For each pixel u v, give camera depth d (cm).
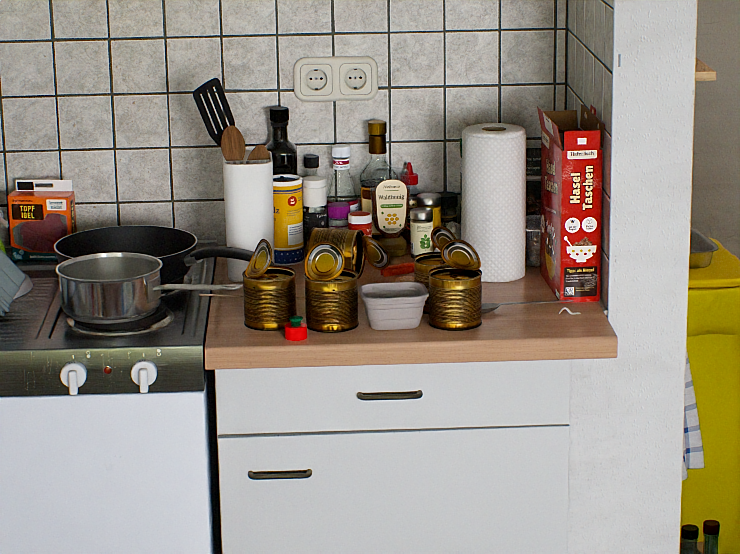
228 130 315.8
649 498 308.3
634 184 293.6
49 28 332.7
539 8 335.4
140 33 333.7
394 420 291.1
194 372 286.0
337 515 294.9
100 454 289.5
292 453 291.8
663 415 304.4
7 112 336.5
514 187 313.5
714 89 496.9
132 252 328.1
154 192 341.6
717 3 490.7
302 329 287.6
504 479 294.5
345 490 293.8
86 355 284.6
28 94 335.8
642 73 288.9
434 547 297.1
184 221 343.4
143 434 288.8
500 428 292.2
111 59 334.8
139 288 290.7
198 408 288.1
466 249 291.6
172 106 337.5
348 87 336.8
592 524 309.1
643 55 288.1
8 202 341.1
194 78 336.2
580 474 306.6
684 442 365.5
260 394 289.0
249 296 292.8
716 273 385.7
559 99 340.0
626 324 299.9
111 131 338.3
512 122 340.8
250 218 315.7
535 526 296.9
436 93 338.8
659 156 292.6
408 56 336.7
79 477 290.3
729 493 396.7
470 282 289.8
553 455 293.7
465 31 336.0
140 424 288.4
